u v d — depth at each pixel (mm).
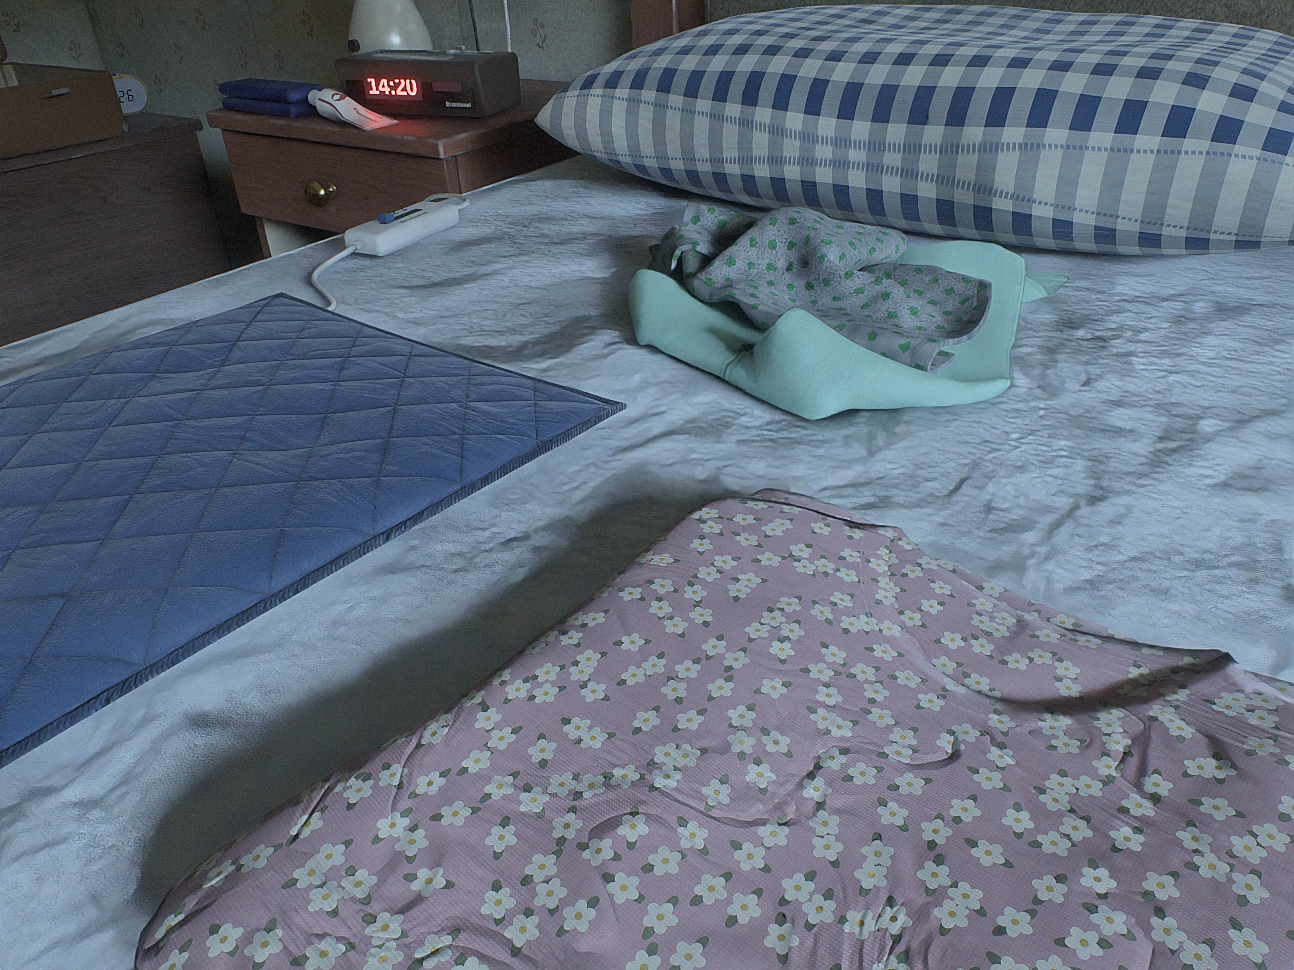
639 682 318
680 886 254
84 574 388
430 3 1510
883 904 249
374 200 1207
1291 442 503
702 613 348
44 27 1975
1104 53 696
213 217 1915
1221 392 554
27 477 458
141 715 357
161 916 255
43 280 1684
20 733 325
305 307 667
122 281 1799
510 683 318
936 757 295
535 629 394
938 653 346
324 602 412
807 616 349
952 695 323
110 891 293
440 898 252
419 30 1347
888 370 526
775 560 377
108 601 373
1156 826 267
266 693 365
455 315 697
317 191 1214
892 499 465
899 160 751
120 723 354
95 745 345
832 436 525
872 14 894
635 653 331
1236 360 591
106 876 298
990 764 293
